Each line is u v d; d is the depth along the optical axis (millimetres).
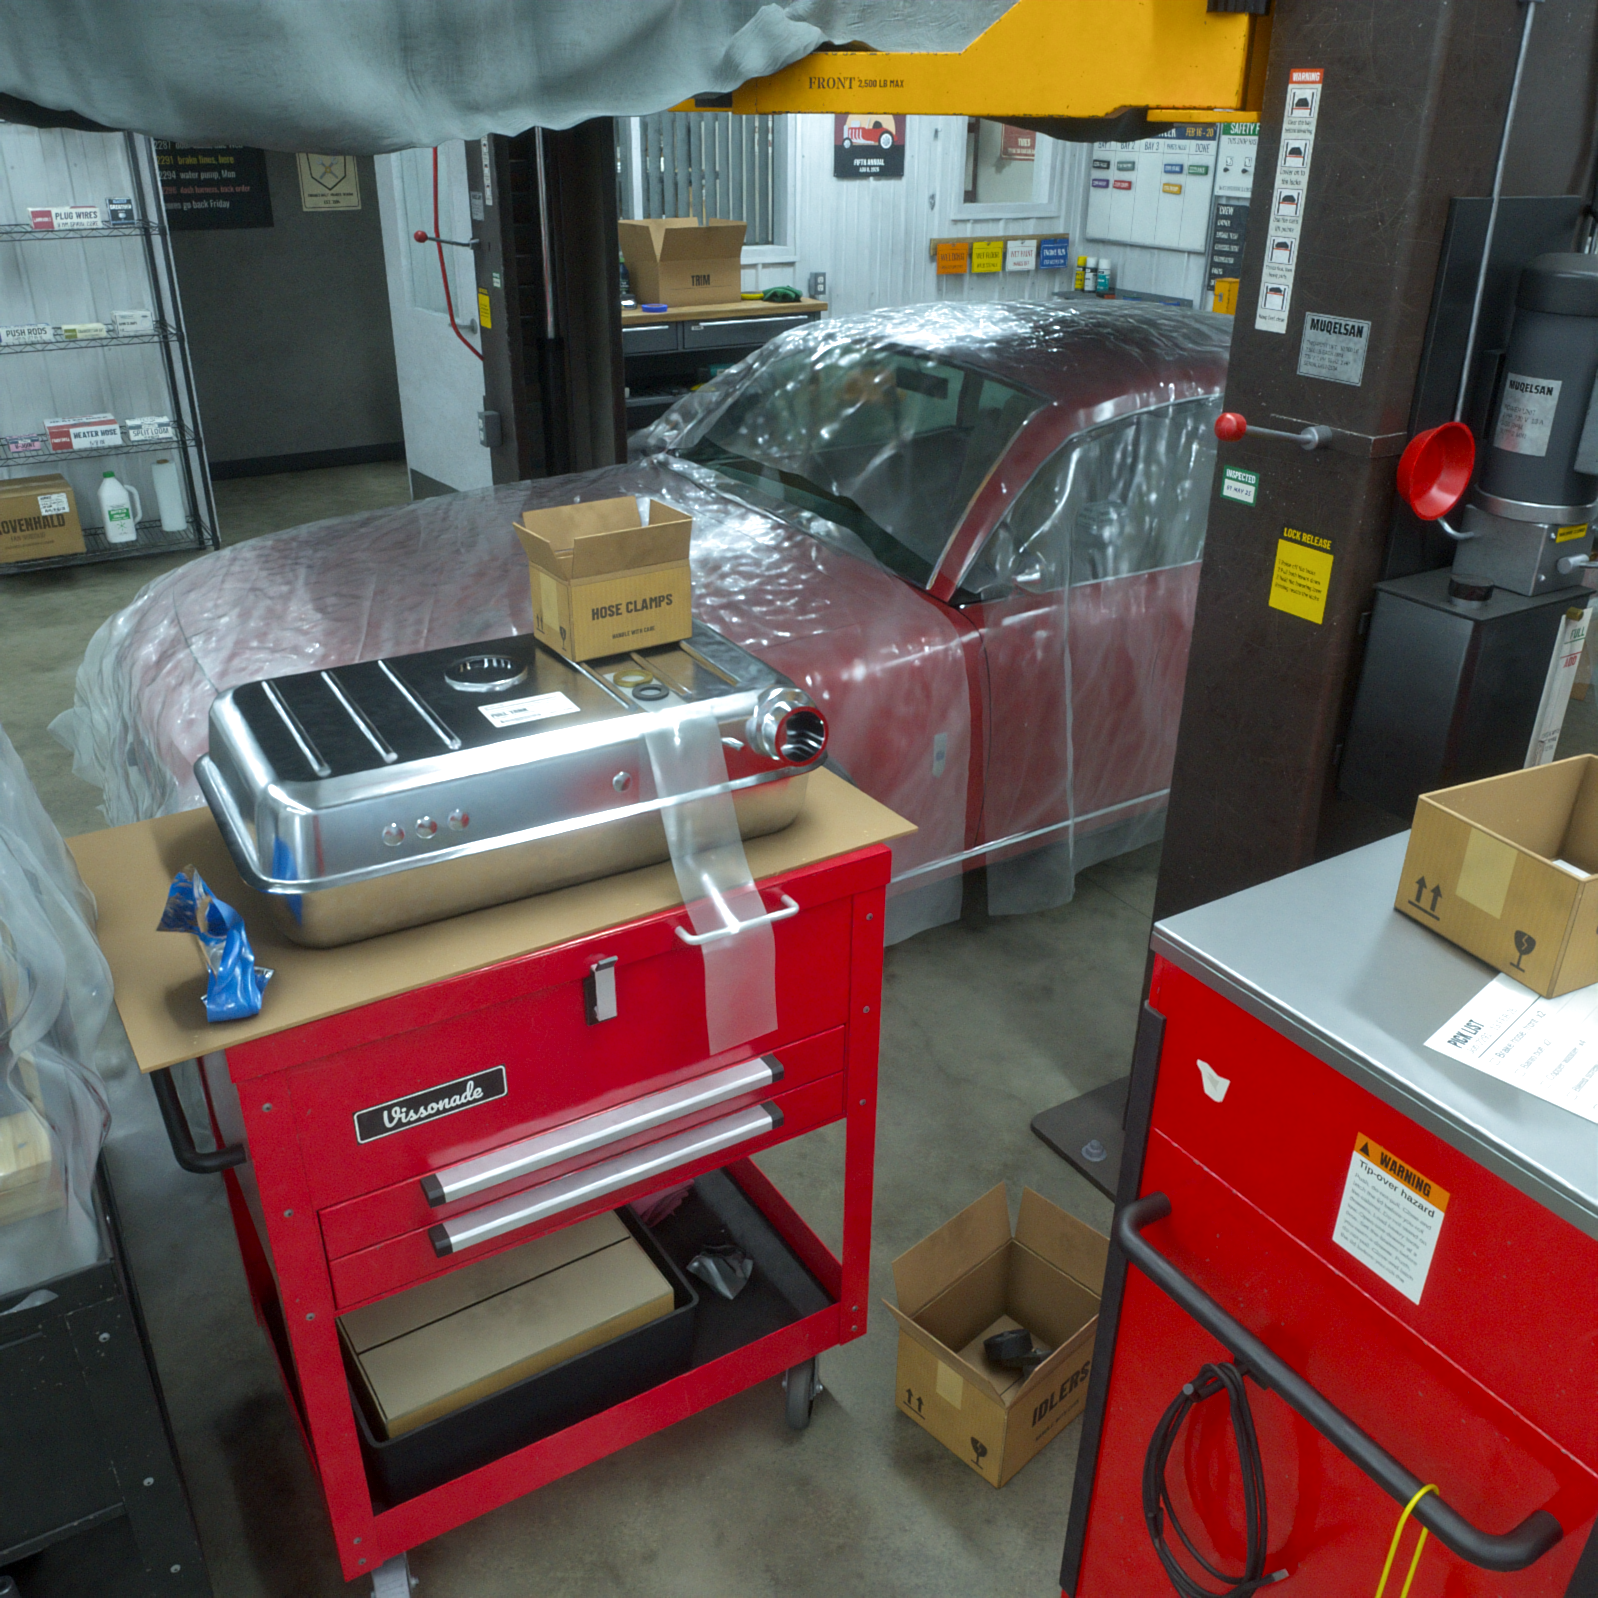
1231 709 2241
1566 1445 1008
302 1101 1428
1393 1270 1115
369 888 1464
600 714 1590
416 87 1915
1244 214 7191
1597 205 1935
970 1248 2183
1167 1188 1339
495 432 4833
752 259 7199
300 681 1673
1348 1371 1184
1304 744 2129
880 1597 1881
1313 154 1884
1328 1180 1155
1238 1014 1204
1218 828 2325
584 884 1623
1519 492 1914
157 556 6201
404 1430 1790
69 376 5806
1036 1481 2045
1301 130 1891
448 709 1599
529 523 1754
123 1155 2660
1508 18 1736
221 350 7227
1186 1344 1367
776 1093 1786
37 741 4389
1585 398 1836
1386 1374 1146
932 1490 2030
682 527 1719
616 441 4945
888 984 3214
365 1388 1836
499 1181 1562
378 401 7746
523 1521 1978
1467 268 1854
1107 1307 1457
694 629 1852
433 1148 1538
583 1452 1860
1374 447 1911
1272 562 2104
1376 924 1262
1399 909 1282
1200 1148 1285
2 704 4658
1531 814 1320
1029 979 3238
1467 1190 1036
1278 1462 1287
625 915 1561
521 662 1723
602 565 1685
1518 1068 1069
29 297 5606
